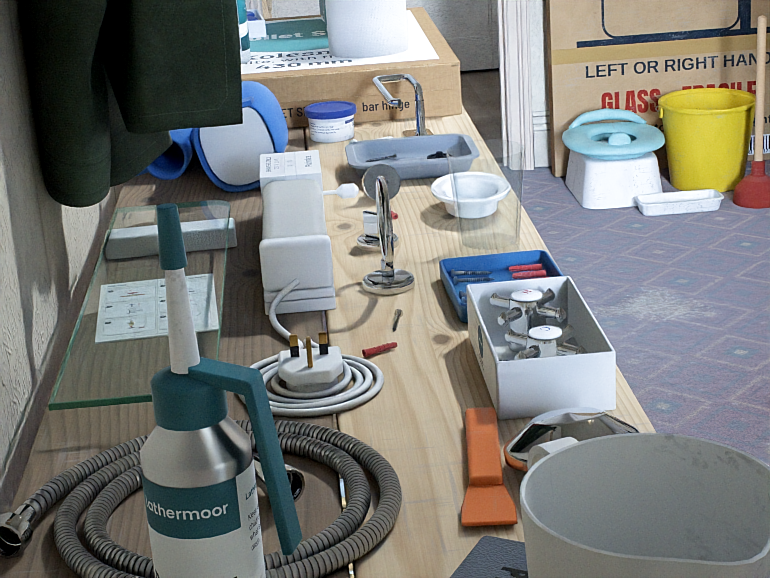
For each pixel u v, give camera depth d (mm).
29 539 906
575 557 601
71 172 1321
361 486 936
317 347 1156
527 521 628
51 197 1413
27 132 1316
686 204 4081
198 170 1771
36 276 1300
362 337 1218
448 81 1940
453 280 1315
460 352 1173
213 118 1331
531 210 4220
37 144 1361
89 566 863
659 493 698
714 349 3166
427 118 1953
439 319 1246
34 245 1303
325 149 1829
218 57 1316
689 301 3449
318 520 926
